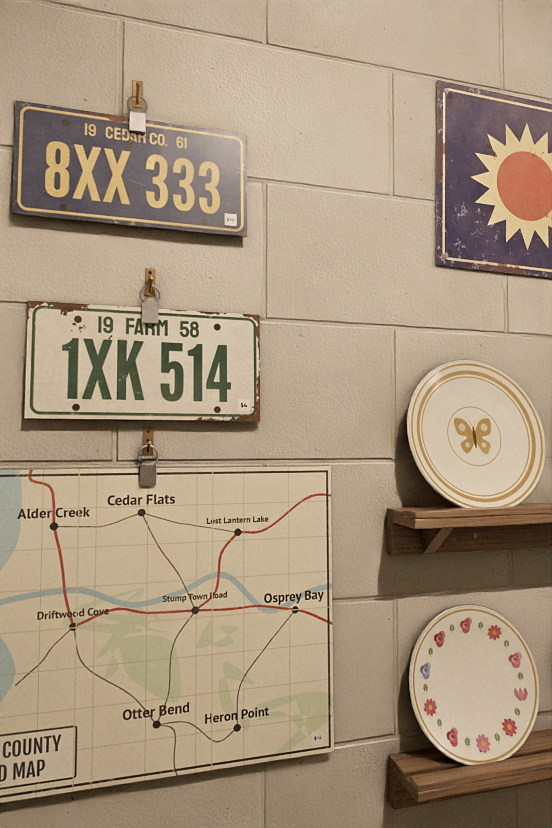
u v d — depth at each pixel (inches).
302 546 31.30
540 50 37.52
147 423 29.64
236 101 31.74
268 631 30.47
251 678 30.05
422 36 35.15
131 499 29.04
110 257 29.52
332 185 33.07
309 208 32.62
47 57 29.14
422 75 35.03
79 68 29.54
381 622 32.65
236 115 31.70
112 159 29.45
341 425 32.54
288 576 30.97
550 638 35.66
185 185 30.37
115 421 29.22
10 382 27.97
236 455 30.83
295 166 32.51
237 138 31.42
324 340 32.50
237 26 31.96
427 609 33.47
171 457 29.90
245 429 31.03
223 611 29.90
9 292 28.15
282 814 30.61
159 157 30.13
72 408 28.24
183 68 31.02
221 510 30.24
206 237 30.93
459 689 32.82
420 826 32.73
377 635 32.55
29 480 27.82
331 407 32.43
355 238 33.31
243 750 29.69
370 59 34.11
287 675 30.58
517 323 36.06
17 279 28.27
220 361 30.48
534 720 33.01
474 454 33.62
